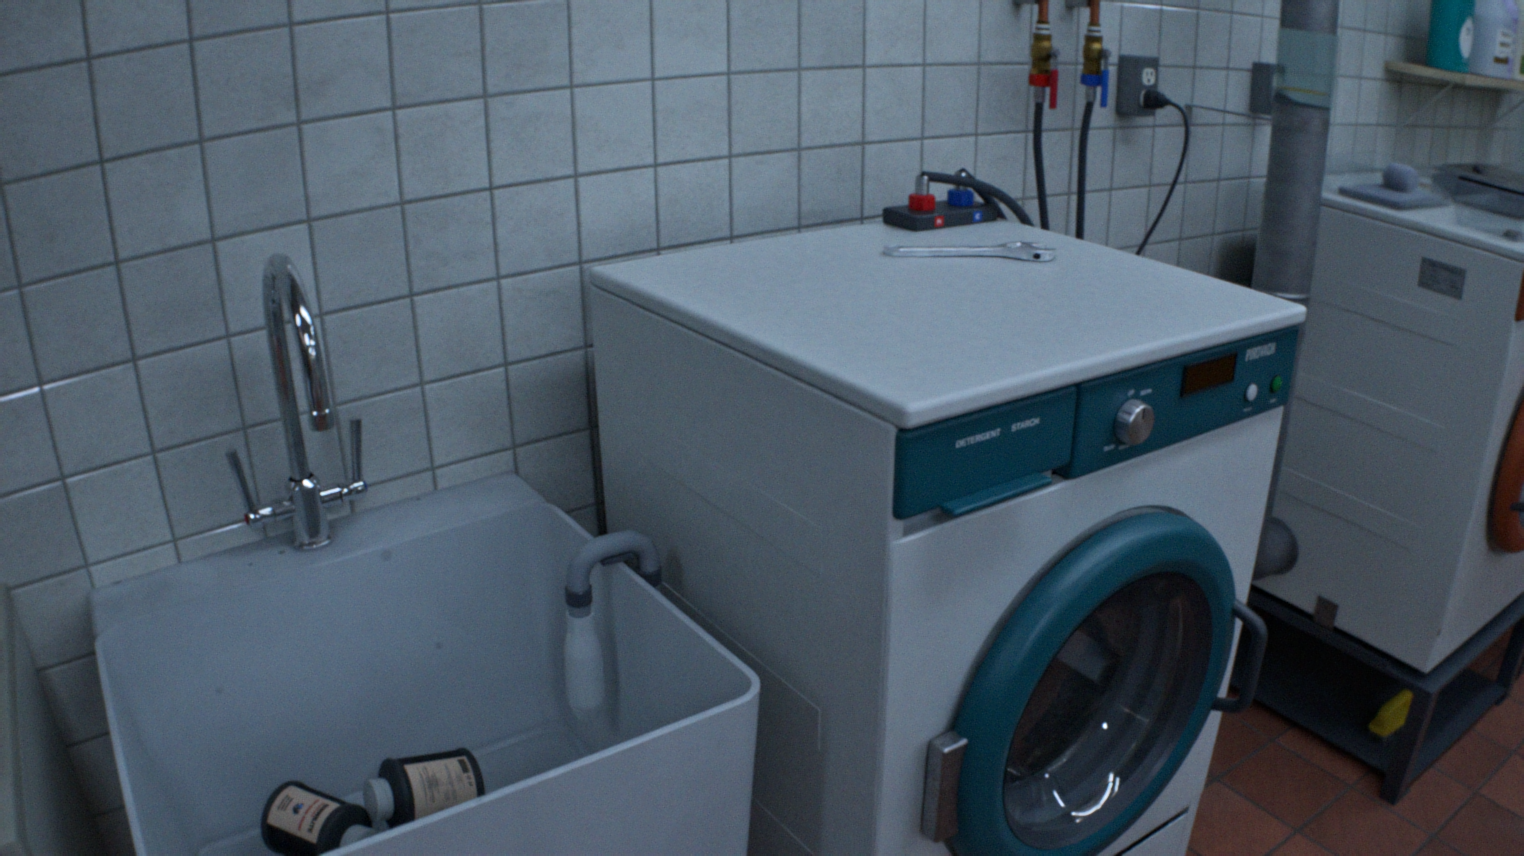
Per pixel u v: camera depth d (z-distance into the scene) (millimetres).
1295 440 2119
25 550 1108
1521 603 2258
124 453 1145
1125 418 1056
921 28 1550
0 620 1031
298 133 1132
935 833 1120
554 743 1449
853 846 1152
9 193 965
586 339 1446
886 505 949
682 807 1021
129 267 1075
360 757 1331
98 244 1044
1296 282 1846
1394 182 1921
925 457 934
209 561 1233
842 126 1542
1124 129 1872
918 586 999
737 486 1144
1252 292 1237
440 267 1293
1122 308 1155
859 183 1597
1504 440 1836
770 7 1403
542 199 1334
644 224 1428
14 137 947
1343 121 2273
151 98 1019
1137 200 1959
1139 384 1068
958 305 1151
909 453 921
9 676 950
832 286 1213
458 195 1272
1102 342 1048
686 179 1437
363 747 1329
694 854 1061
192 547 1234
